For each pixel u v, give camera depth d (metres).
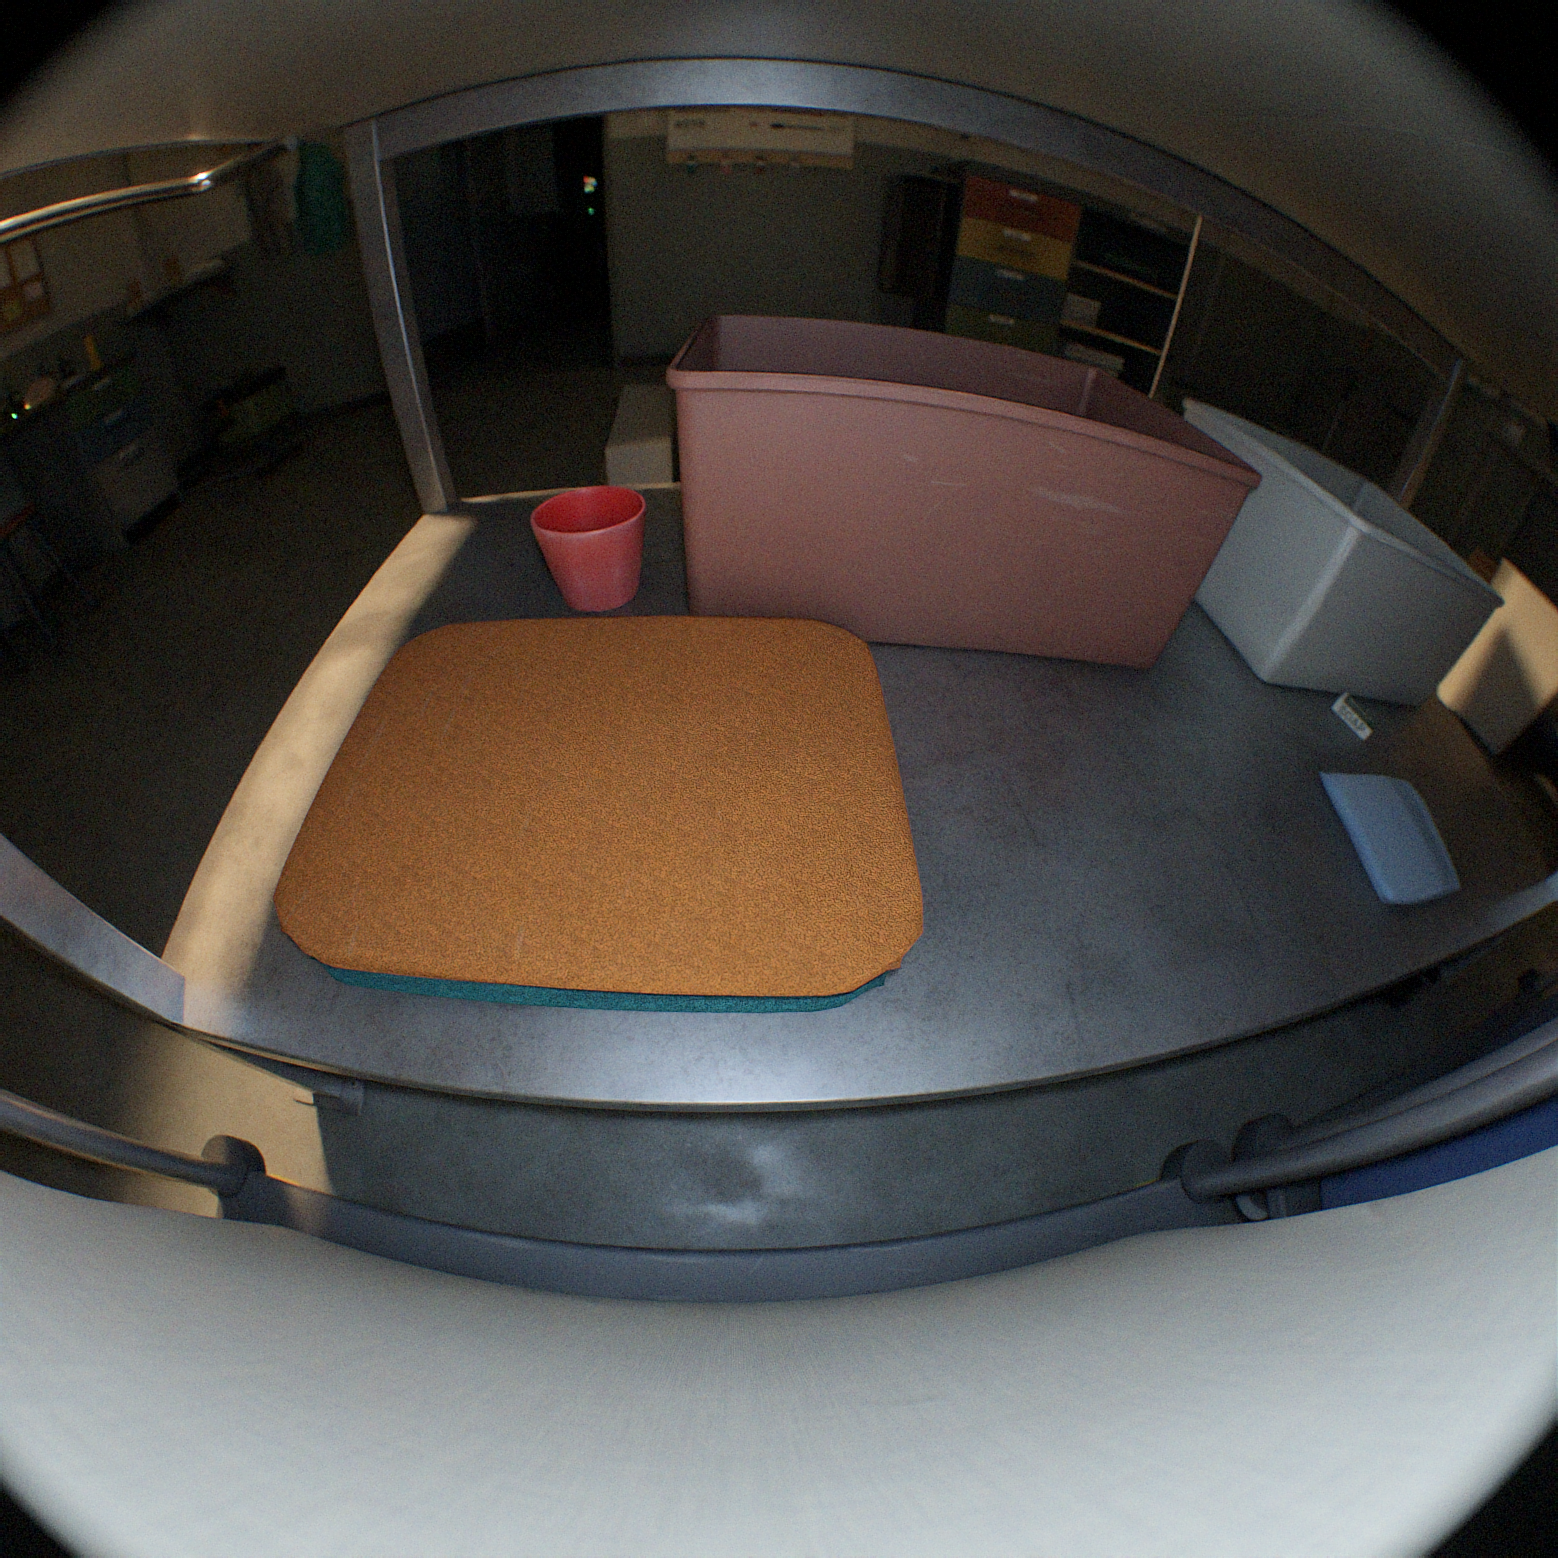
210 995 0.293
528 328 3.510
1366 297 0.347
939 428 0.360
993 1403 0.105
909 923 0.307
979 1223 0.430
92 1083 0.405
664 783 0.361
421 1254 0.293
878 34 0.215
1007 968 0.338
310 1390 0.078
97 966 0.218
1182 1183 0.322
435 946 0.287
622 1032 0.311
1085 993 0.325
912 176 1.278
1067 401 0.593
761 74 0.306
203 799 0.698
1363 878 0.373
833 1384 0.140
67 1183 0.311
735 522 0.431
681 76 0.306
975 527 0.423
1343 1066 0.477
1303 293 1.473
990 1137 0.483
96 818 0.659
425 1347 0.139
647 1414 0.116
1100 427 0.336
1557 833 0.717
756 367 0.597
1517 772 0.870
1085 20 0.117
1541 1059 0.087
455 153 1.752
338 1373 0.095
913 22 0.184
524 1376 0.133
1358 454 1.677
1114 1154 0.460
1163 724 0.482
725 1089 0.293
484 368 2.490
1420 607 0.414
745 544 0.447
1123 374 1.917
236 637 0.965
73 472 1.084
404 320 0.497
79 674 0.929
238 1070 0.468
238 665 0.903
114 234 0.853
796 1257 0.315
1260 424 1.925
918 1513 0.055
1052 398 0.594
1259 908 0.359
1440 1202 0.088
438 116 0.299
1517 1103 0.093
